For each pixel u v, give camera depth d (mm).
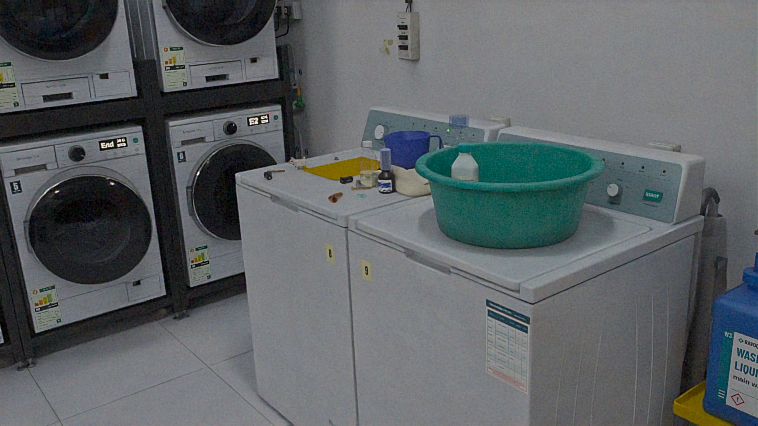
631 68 2279
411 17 2993
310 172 2518
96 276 3132
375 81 3355
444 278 1737
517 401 1624
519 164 2031
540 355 1578
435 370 1849
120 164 3219
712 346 1827
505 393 1651
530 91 2628
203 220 3474
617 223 1874
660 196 1857
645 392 1909
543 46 2536
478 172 2039
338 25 3492
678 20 2121
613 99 2356
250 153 3543
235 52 3441
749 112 2015
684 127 2180
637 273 1753
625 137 2352
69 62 2996
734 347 1777
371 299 2019
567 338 1628
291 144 3734
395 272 1896
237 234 3599
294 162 2553
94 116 3096
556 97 2540
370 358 2093
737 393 1798
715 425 1814
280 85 3619
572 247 1723
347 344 2182
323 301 2243
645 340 1849
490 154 2039
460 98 2928
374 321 2032
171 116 3452
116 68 3118
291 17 3732
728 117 2066
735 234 2126
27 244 3027
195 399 2865
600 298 1676
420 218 1982
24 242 3042
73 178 2999
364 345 2104
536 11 2527
